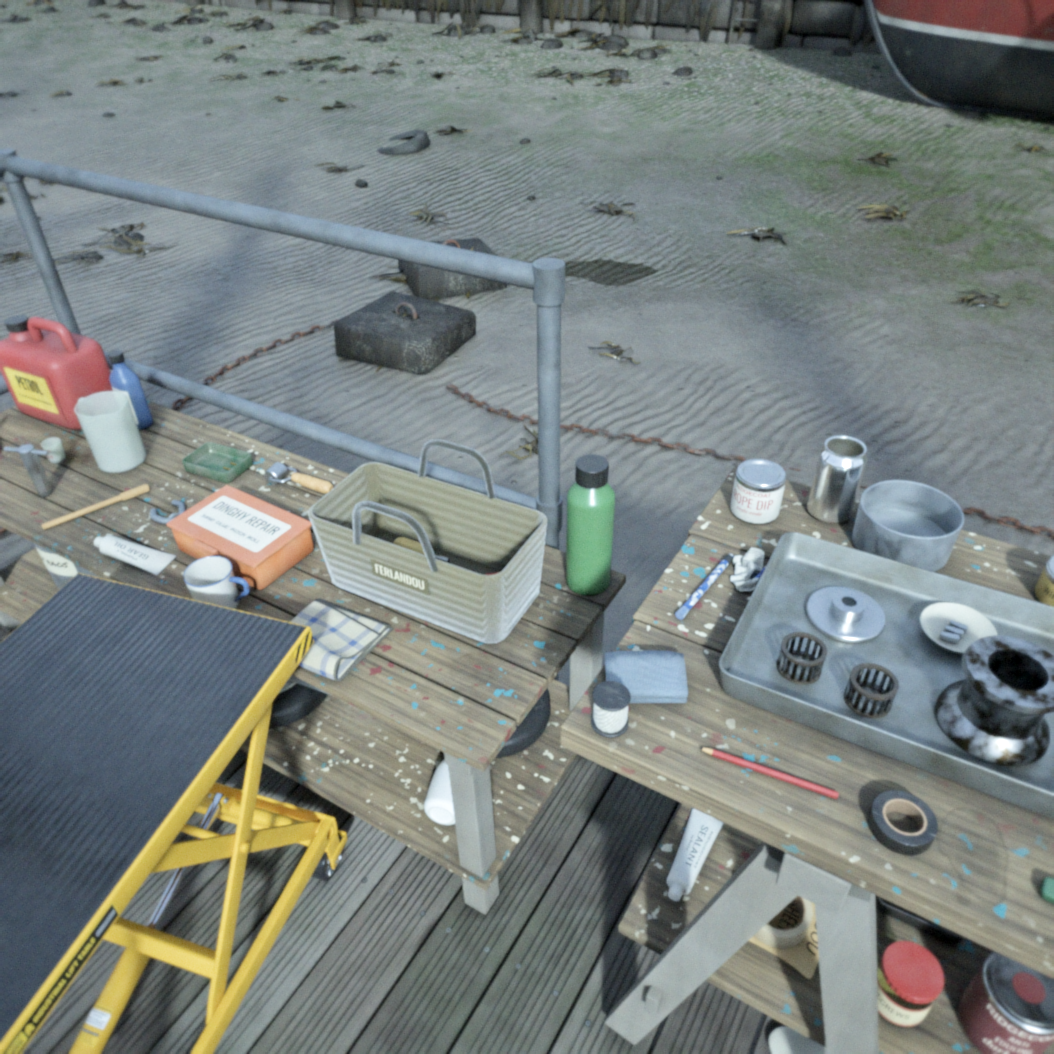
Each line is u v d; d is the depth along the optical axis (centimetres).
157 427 205.9
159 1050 144.8
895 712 98.4
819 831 87.0
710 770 93.1
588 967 154.5
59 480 188.8
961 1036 119.9
